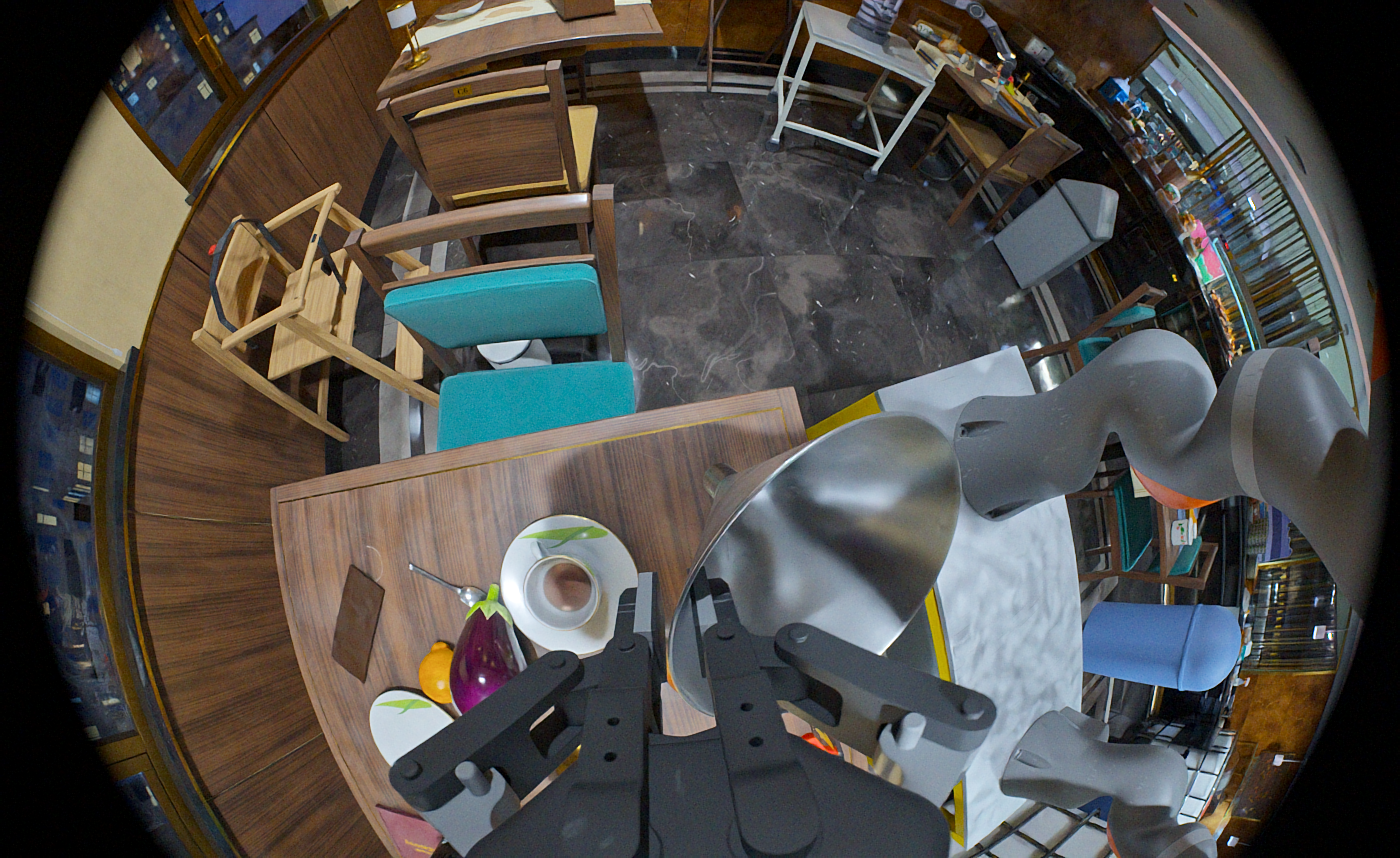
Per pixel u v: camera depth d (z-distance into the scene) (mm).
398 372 912
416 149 598
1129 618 1094
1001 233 1727
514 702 69
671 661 111
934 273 1634
